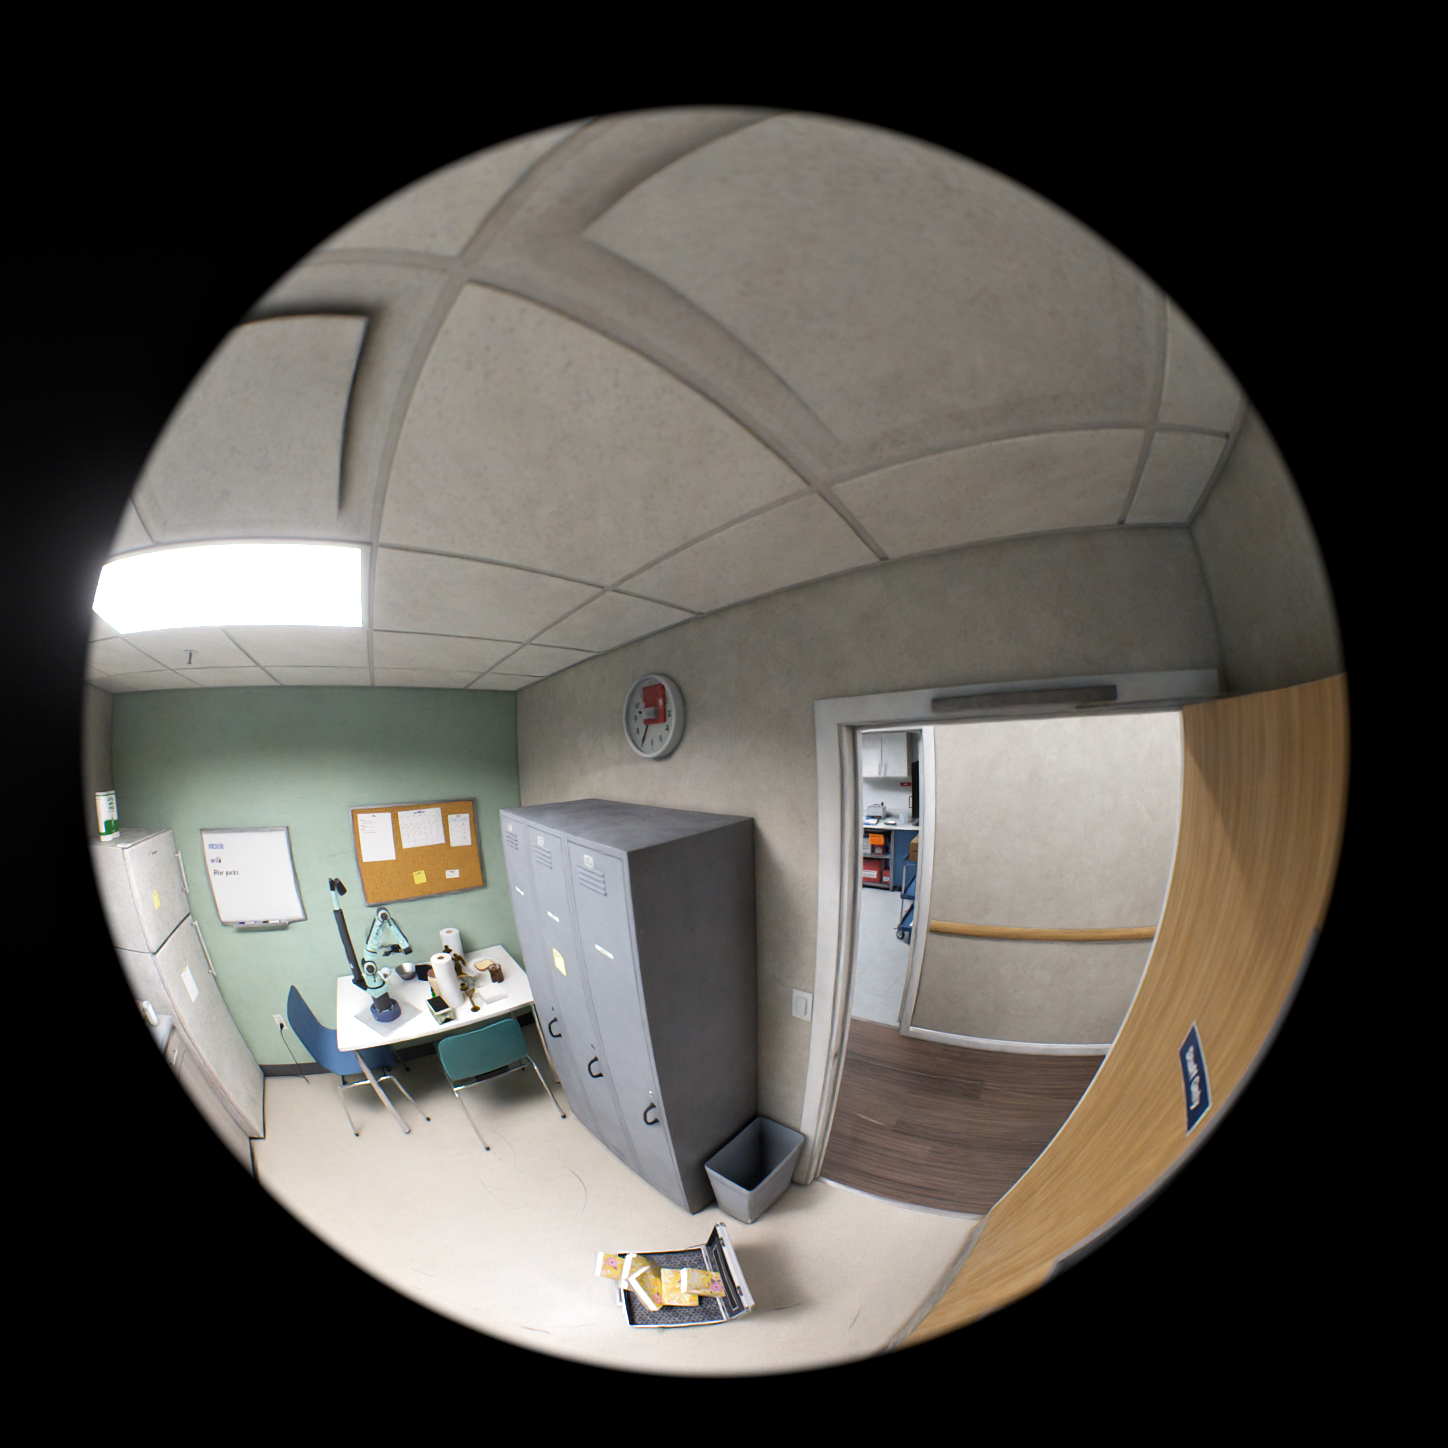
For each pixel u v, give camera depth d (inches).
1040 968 55.23
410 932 66.37
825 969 37.19
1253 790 5.31
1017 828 62.84
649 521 25.68
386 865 64.51
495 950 80.32
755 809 44.04
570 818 46.55
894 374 11.22
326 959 47.60
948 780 73.44
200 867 24.36
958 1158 31.65
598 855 33.80
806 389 13.16
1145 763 43.30
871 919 149.92
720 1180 30.18
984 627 27.26
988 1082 48.69
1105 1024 39.56
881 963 113.89
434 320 5.67
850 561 33.04
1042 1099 35.84
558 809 54.08
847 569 34.74
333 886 43.51
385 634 38.38
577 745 70.94
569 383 11.83
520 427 13.97
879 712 33.87
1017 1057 52.15
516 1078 61.77
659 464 19.18
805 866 39.72
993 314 5.70
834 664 37.21
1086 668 21.32
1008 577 25.24
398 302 3.89
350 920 55.16
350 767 60.32
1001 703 25.36
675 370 12.18
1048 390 8.47
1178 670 14.77
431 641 45.22
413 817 71.11
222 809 32.52
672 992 33.15
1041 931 56.32
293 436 6.51
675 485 21.48
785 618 40.77
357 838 59.85
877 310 7.68
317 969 44.86
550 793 80.06
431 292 4.17
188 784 24.43
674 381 12.72
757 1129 41.32
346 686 59.69
